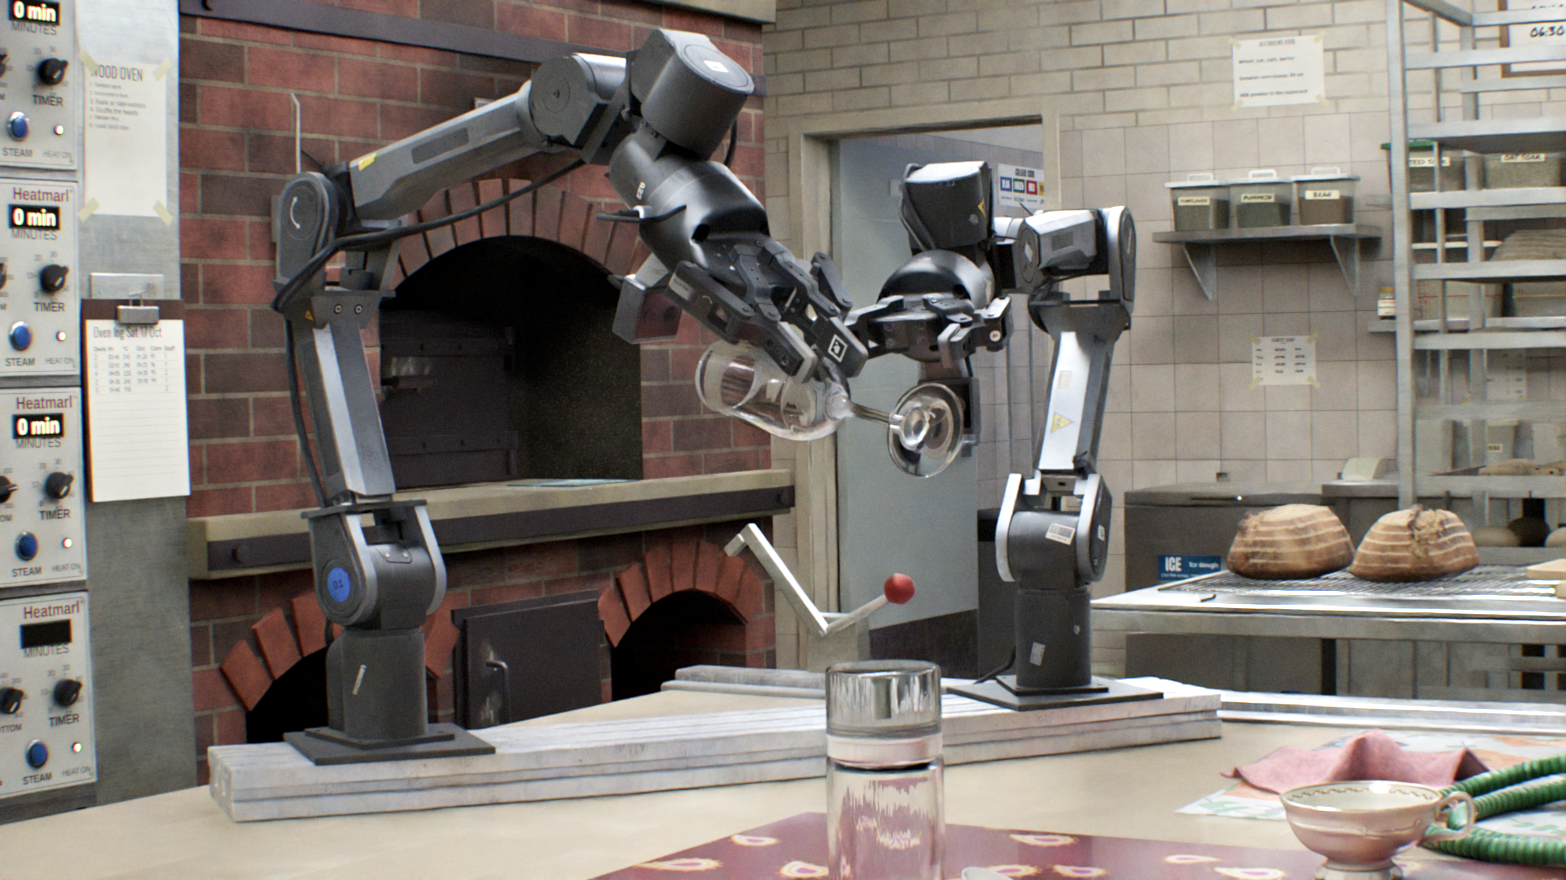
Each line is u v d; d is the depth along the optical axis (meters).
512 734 1.871
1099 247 2.079
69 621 3.579
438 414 4.789
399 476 4.687
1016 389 9.911
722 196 1.556
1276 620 2.965
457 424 4.840
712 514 5.048
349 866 1.554
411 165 1.736
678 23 5.050
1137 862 1.508
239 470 3.949
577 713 2.268
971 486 9.042
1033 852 1.552
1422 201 3.788
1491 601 3.024
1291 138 7.257
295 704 4.573
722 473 5.174
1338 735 2.008
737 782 1.855
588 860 1.570
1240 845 1.561
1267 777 1.778
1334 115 7.180
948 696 2.041
